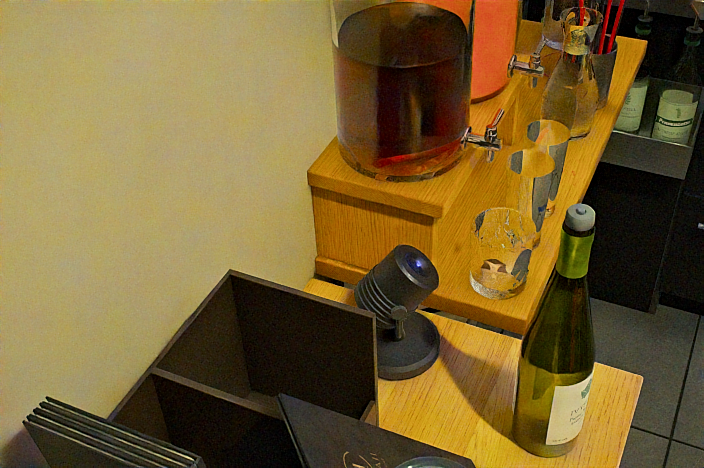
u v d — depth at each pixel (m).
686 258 2.166
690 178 2.026
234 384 1.014
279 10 0.953
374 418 0.979
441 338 1.126
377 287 1.020
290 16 0.979
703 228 2.041
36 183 0.674
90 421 0.663
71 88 0.683
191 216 0.894
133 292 0.833
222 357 0.969
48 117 0.668
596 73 1.419
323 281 1.213
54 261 0.717
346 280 1.218
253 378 1.043
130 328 0.844
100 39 0.700
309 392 1.010
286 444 0.813
